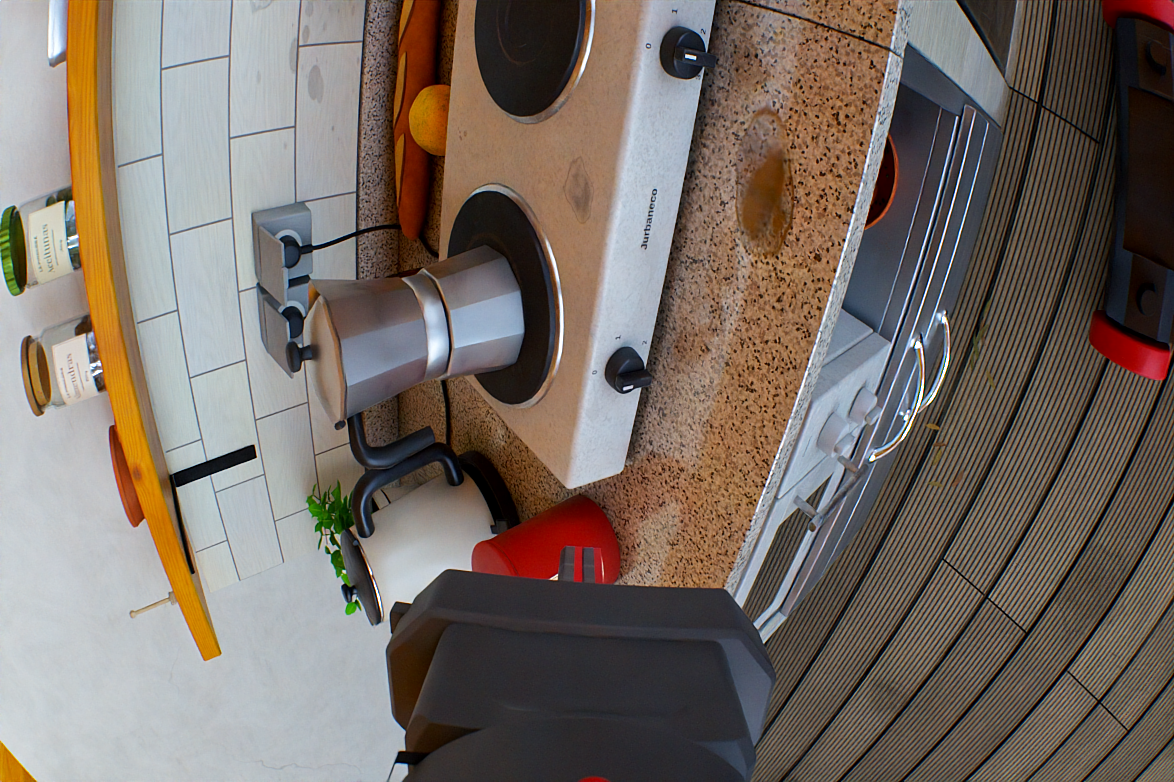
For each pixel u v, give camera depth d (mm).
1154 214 507
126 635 801
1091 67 637
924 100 587
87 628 728
